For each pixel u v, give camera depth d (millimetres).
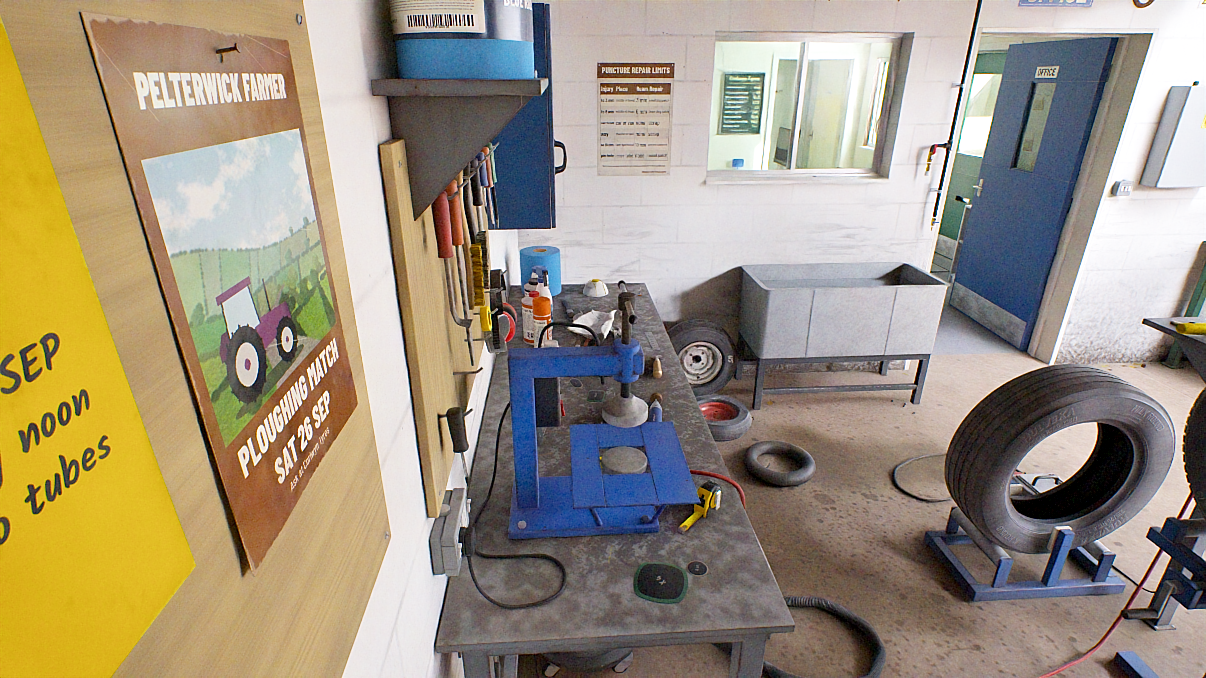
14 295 255
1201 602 1564
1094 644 2147
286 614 498
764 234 3727
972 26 3310
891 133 3603
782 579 2424
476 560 1275
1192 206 3849
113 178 316
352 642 648
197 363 380
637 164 3511
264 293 469
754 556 1286
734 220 3680
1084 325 4127
